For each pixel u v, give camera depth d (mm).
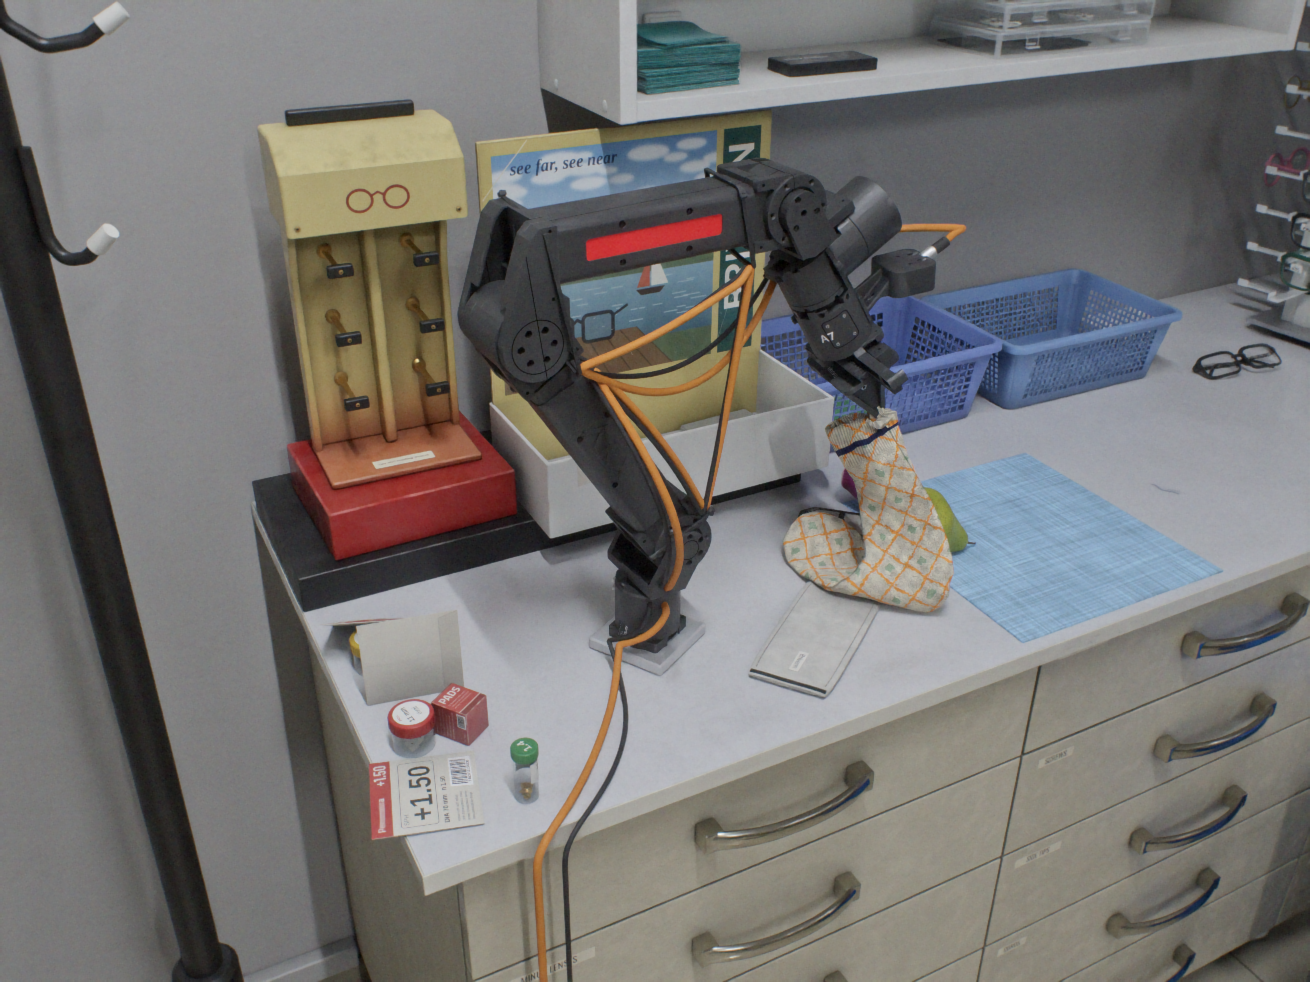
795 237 986
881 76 1287
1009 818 1296
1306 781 1605
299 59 1195
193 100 1166
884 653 1131
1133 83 1733
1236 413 1589
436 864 902
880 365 1059
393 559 1203
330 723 1455
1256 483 1423
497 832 931
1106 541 1303
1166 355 1758
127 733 1110
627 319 1336
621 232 911
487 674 1100
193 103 1168
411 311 1247
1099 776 1343
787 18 1421
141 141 1161
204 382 1291
